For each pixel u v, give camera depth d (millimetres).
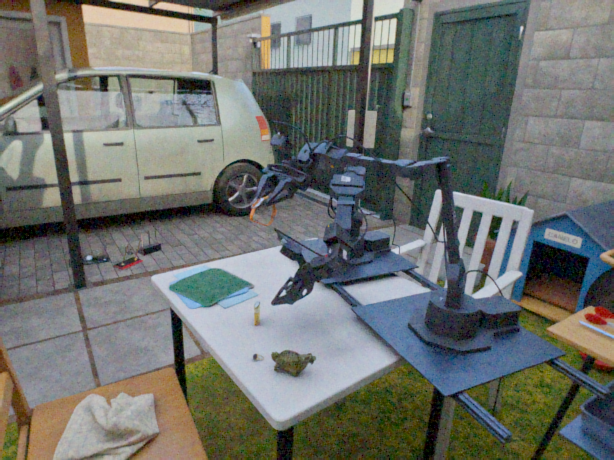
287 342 1032
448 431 1423
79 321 2382
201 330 1071
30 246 3446
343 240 1024
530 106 3119
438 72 3787
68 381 1900
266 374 914
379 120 4362
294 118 5777
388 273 1449
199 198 4122
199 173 4012
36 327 2309
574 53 2822
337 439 1616
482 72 3426
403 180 4318
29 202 3312
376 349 1017
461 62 3575
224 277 1348
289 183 1034
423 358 945
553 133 3009
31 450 1019
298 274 1029
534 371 2086
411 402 1847
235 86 4156
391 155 4266
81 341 2197
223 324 1101
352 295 1283
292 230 4066
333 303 1231
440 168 954
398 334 1036
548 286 2768
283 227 4144
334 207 4931
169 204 3980
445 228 989
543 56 2991
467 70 3538
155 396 1210
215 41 6187
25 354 2077
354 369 940
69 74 3374
